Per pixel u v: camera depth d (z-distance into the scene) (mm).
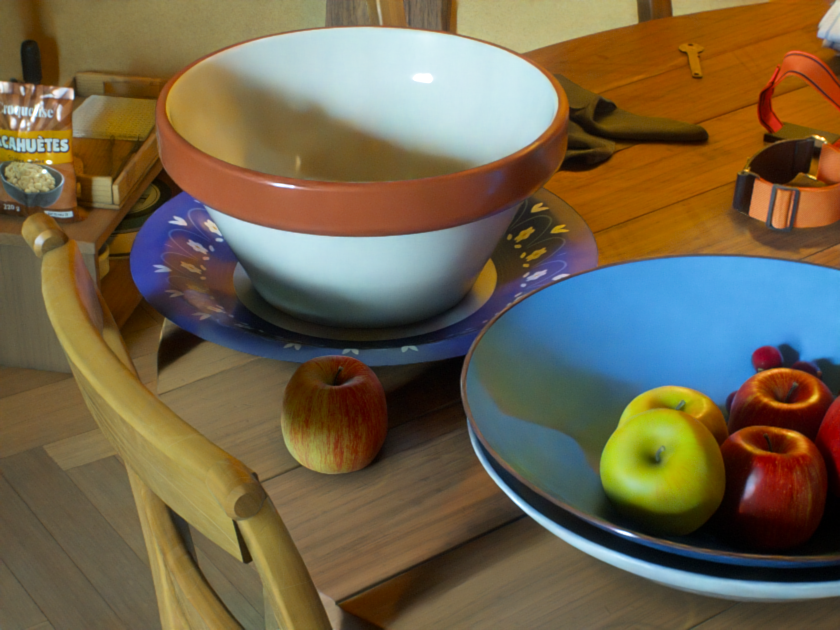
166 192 3332
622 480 1261
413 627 1295
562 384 1435
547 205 1762
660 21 2273
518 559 1361
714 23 2267
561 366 1445
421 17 3148
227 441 1490
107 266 3205
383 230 1487
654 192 1873
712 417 1348
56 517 2714
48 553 2641
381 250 1526
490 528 1394
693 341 1495
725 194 1870
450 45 1741
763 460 1289
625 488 1260
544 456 1348
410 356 1527
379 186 1470
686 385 1478
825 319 1491
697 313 1505
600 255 1759
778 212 1791
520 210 1766
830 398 1374
